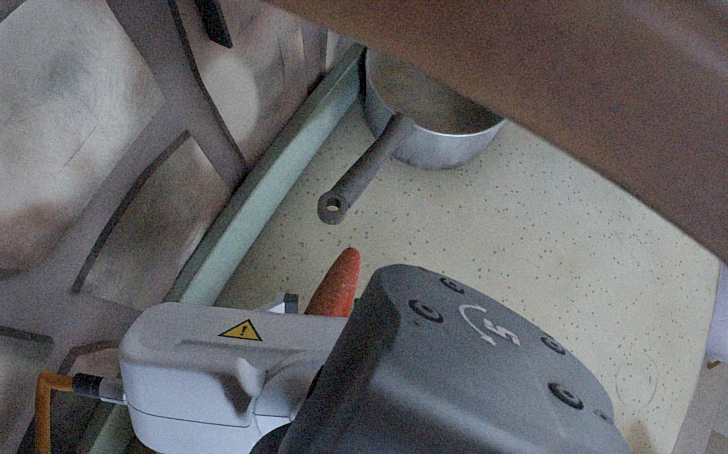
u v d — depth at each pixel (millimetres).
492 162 468
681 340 410
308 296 404
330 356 78
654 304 423
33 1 103
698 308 424
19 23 102
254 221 389
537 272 427
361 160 346
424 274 94
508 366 61
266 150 366
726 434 1180
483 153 471
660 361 400
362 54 415
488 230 439
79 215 189
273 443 111
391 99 484
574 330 408
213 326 184
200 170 276
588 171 475
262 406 152
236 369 139
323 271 413
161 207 251
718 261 448
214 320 190
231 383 139
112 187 206
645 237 451
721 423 1196
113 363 273
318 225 429
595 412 58
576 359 85
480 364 57
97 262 213
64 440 243
